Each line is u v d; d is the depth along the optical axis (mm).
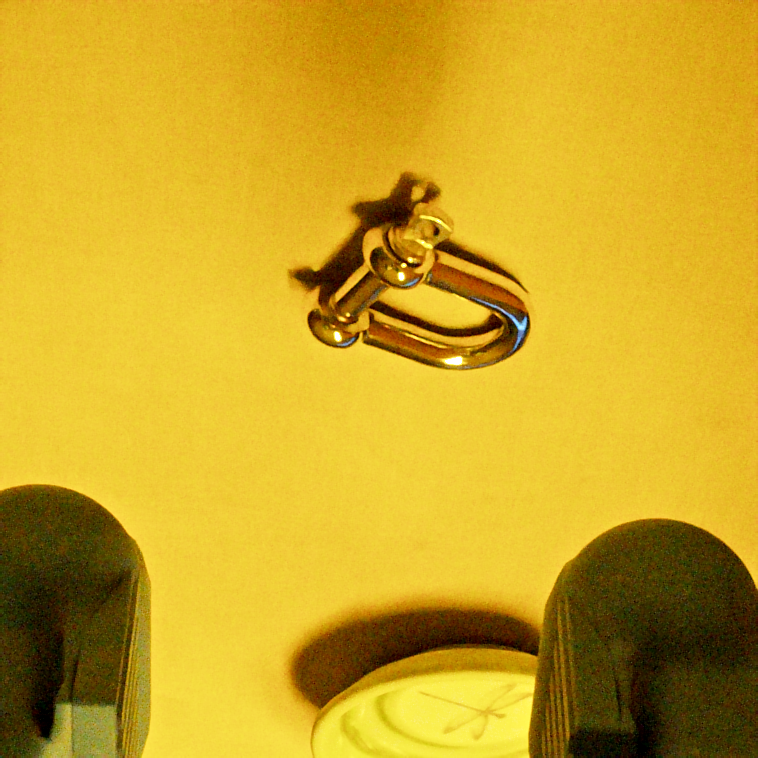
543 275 362
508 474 421
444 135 331
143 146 335
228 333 380
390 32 310
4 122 331
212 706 525
